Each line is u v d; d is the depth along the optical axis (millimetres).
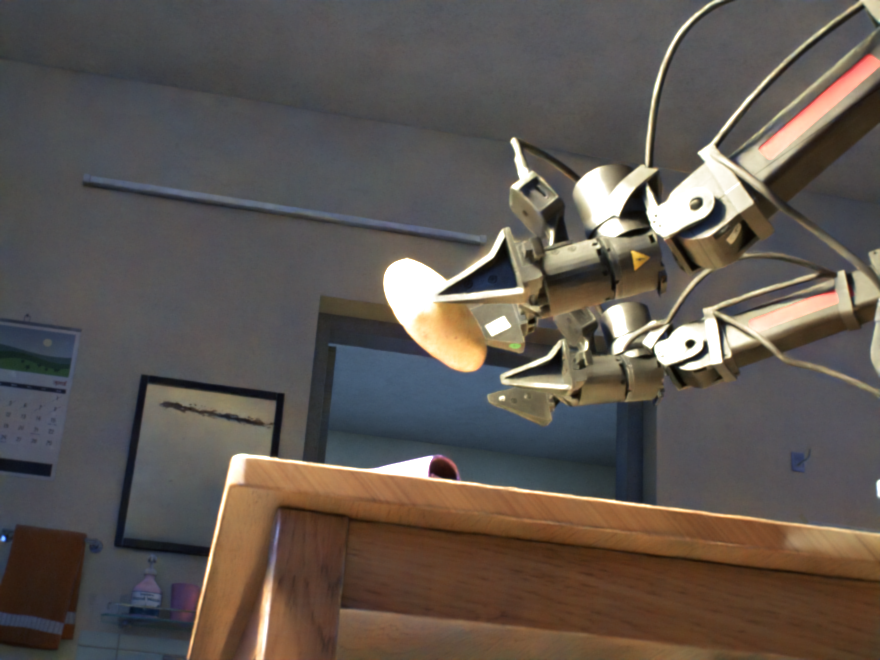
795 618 1125
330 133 4318
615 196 1244
